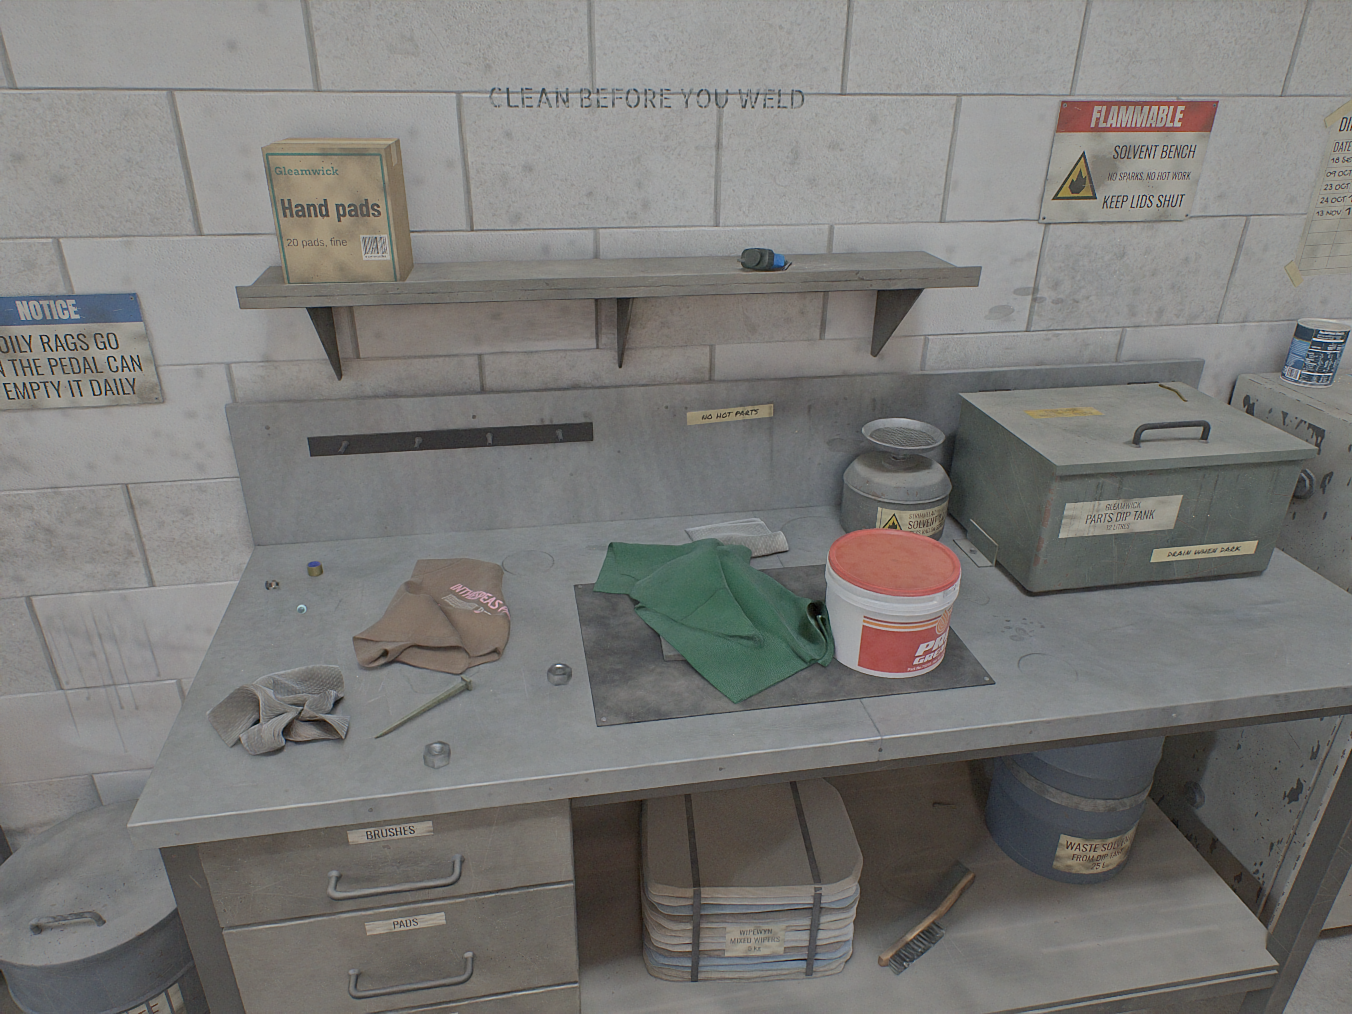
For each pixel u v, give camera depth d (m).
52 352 1.462
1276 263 1.790
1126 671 1.333
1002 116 1.572
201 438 1.568
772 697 1.263
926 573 1.290
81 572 1.634
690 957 1.596
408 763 1.144
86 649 1.700
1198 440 1.482
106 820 1.646
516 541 1.661
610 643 1.373
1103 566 1.501
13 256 1.398
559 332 1.598
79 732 1.773
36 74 1.304
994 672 1.327
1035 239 1.679
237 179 1.406
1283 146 1.686
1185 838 1.935
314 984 1.235
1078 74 1.564
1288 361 1.816
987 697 1.275
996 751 1.296
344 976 1.238
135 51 1.313
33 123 1.329
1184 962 1.671
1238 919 1.756
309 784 1.110
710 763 1.164
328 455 1.578
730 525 1.710
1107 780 1.702
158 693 1.767
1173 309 1.794
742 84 1.475
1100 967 1.660
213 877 1.126
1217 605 1.497
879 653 1.291
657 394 1.641
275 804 1.080
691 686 1.282
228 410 1.520
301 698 1.182
